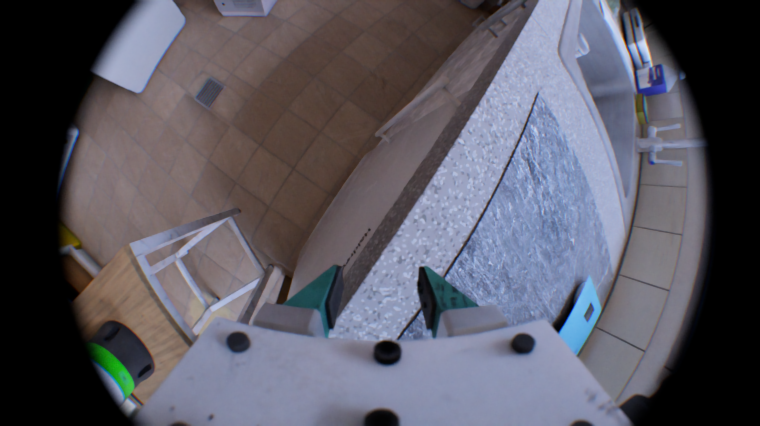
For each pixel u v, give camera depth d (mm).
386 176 358
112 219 597
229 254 886
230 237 880
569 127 187
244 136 845
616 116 379
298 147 929
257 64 798
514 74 155
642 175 343
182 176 761
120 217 622
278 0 738
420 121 401
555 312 219
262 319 53
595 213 226
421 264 148
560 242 196
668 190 254
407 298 149
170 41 558
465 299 72
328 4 830
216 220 618
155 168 692
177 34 577
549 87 172
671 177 250
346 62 927
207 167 805
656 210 278
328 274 90
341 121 967
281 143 903
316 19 834
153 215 716
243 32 727
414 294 150
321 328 62
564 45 176
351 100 965
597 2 245
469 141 147
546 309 208
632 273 294
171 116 684
